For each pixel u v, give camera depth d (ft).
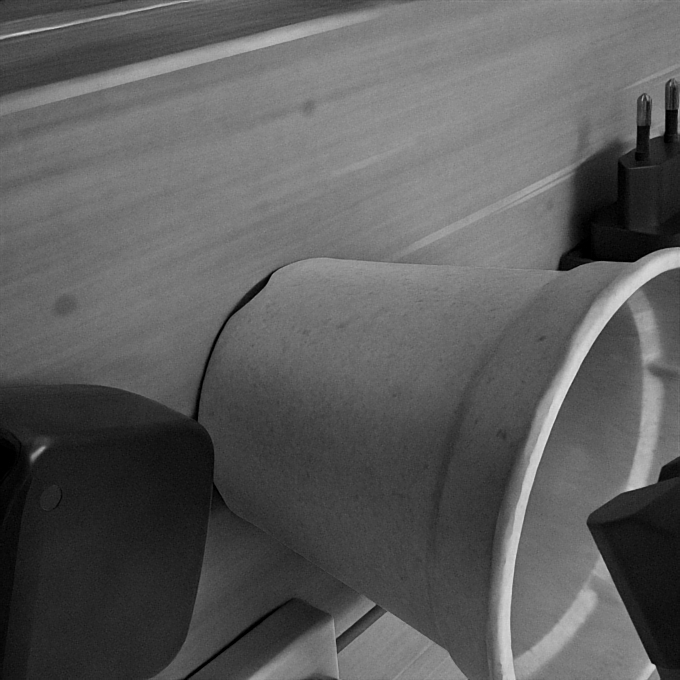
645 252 1.054
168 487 0.569
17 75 0.646
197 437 0.577
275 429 0.693
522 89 0.985
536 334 0.592
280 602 0.875
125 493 0.546
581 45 1.049
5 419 0.516
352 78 0.803
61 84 0.621
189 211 0.708
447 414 0.604
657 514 0.209
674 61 1.214
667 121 1.078
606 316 0.573
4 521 0.504
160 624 0.587
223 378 0.733
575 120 1.072
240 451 0.721
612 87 1.116
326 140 0.796
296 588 0.887
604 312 0.570
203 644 0.813
